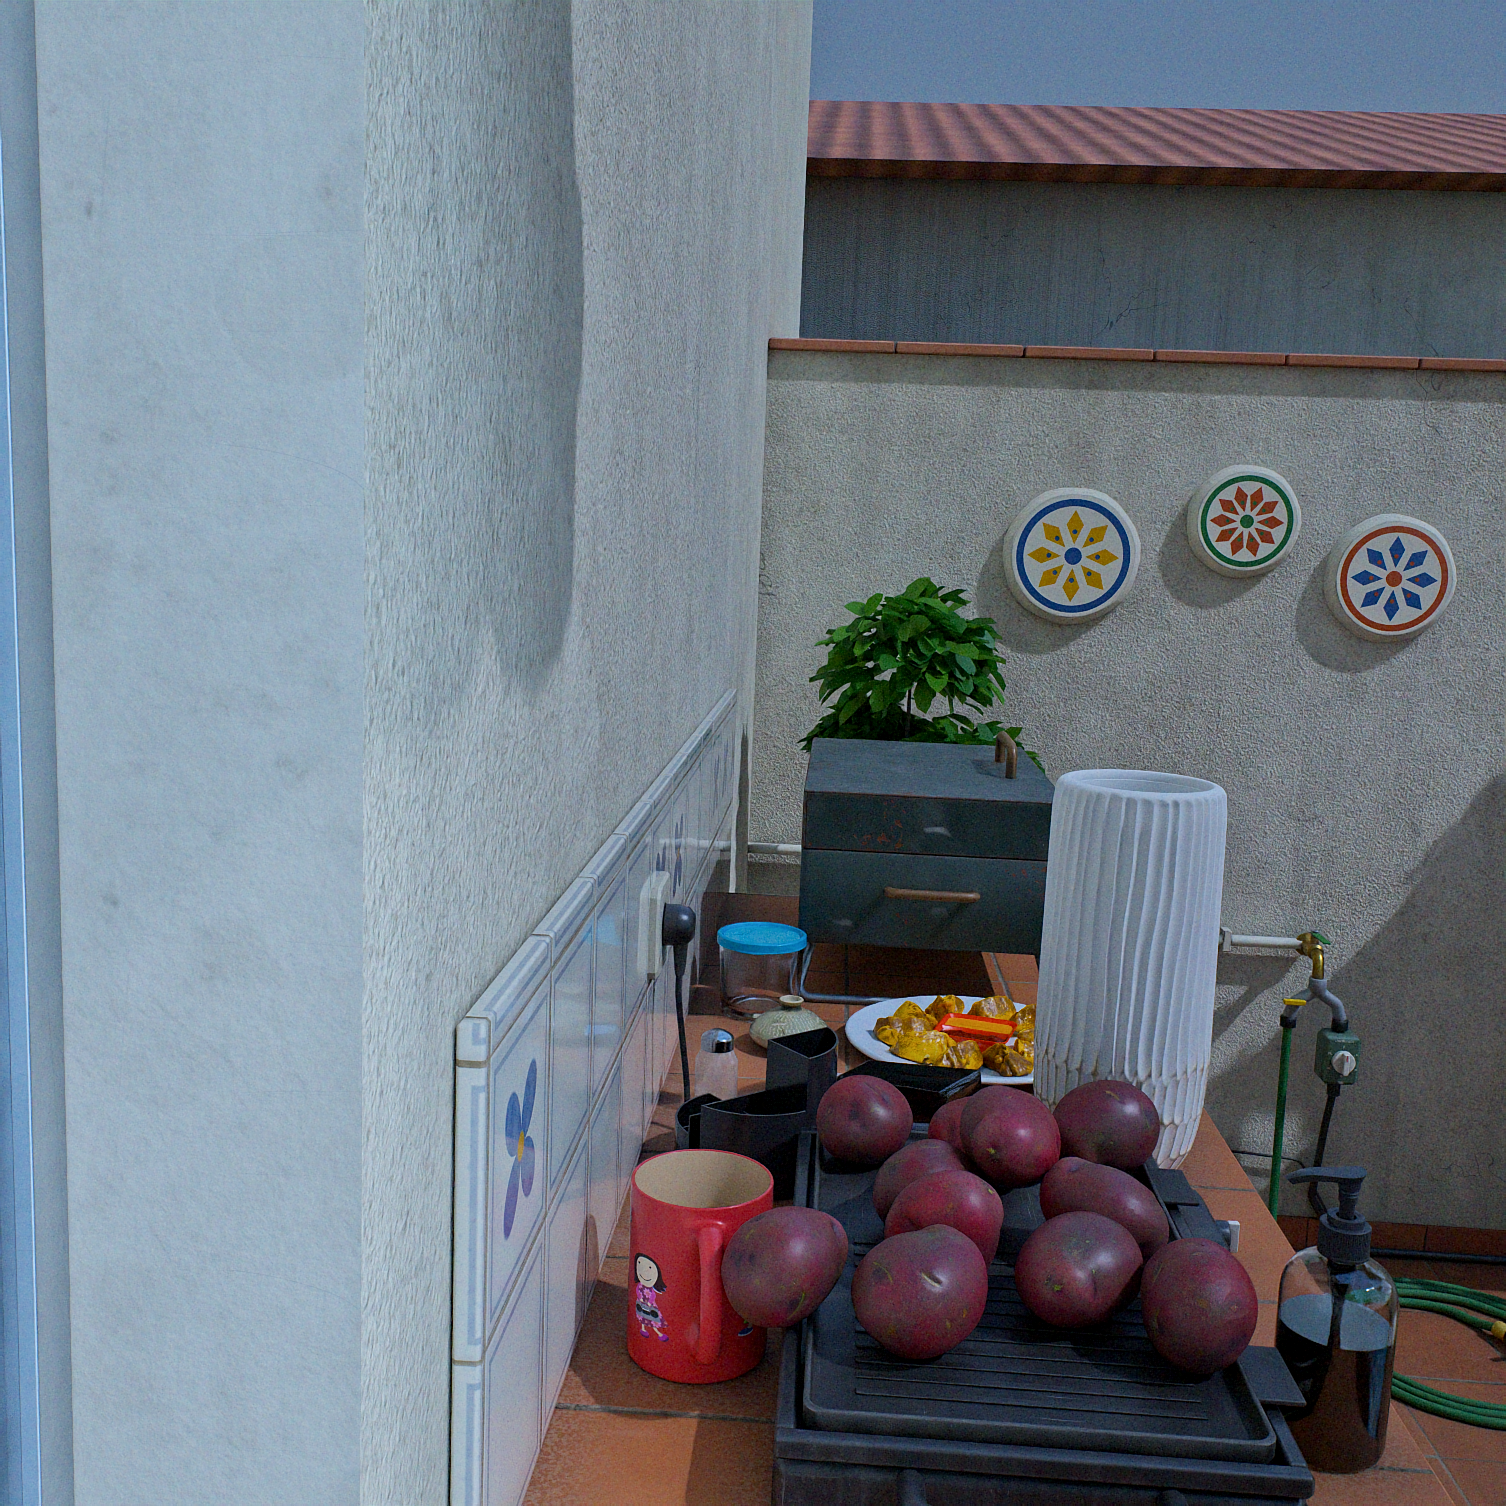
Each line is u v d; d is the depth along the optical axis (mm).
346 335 529
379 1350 608
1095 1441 820
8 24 504
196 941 564
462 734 694
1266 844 3031
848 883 1770
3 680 528
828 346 2929
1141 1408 858
